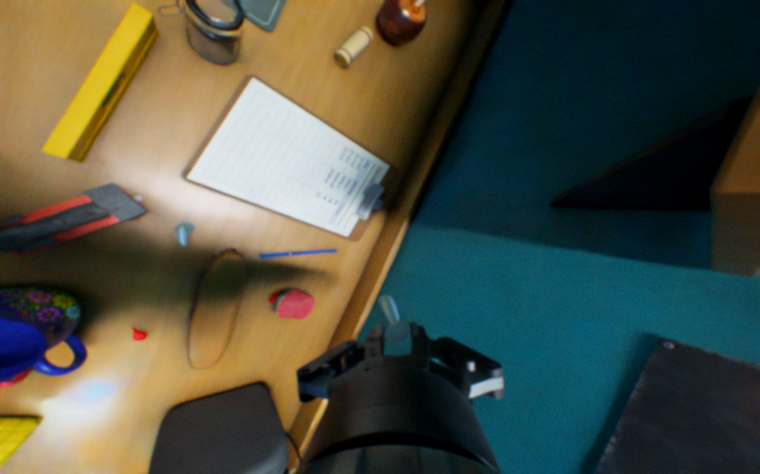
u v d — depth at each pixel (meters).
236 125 0.374
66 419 0.358
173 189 0.357
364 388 0.110
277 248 0.456
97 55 0.290
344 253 0.534
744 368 0.182
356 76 0.453
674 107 0.265
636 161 0.174
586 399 0.241
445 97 0.552
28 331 0.308
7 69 0.261
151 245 0.359
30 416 0.336
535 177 0.355
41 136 0.283
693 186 0.187
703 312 0.206
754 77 0.229
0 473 0.336
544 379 0.271
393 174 0.546
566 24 0.402
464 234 0.415
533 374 0.279
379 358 0.163
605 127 0.309
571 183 0.317
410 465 0.064
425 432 0.082
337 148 0.464
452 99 0.530
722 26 0.258
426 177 0.513
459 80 0.534
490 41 0.512
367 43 0.429
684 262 0.223
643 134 0.277
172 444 0.357
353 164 0.489
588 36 0.367
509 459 0.270
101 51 0.290
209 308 0.373
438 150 0.512
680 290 0.220
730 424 0.179
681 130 0.144
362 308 0.522
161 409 0.421
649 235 0.246
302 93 0.413
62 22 0.271
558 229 0.310
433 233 0.469
